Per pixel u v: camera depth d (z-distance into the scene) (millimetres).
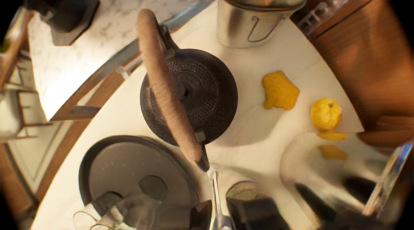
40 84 287
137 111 262
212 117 174
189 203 265
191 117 163
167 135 182
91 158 256
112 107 261
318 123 222
